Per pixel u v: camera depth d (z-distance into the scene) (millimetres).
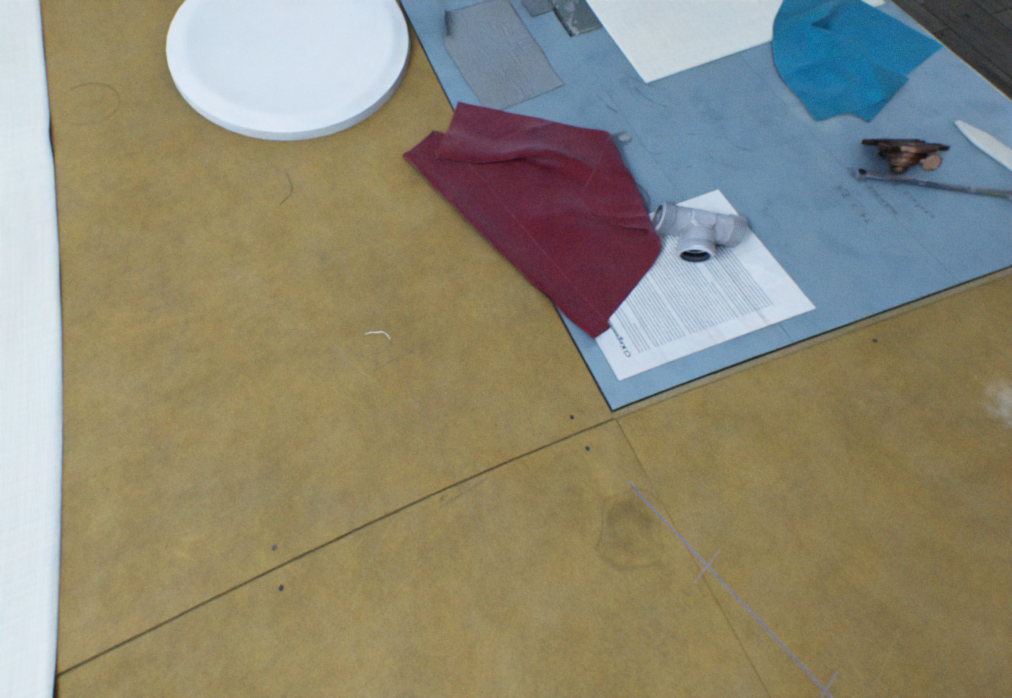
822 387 513
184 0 742
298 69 676
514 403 499
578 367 516
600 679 413
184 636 421
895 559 454
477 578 437
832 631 431
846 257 576
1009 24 1903
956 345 535
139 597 432
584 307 541
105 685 409
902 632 433
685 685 413
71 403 497
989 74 1805
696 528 457
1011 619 439
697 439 489
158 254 566
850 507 469
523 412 495
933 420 503
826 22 719
